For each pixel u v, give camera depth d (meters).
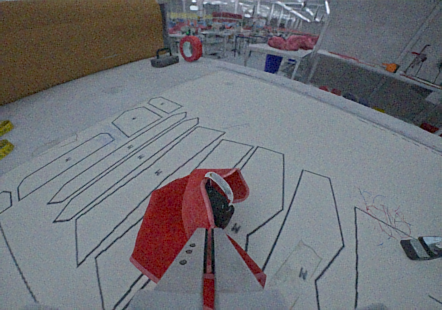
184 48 0.697
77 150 0.250
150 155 0.249
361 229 0.163
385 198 0.195
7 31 0.326
